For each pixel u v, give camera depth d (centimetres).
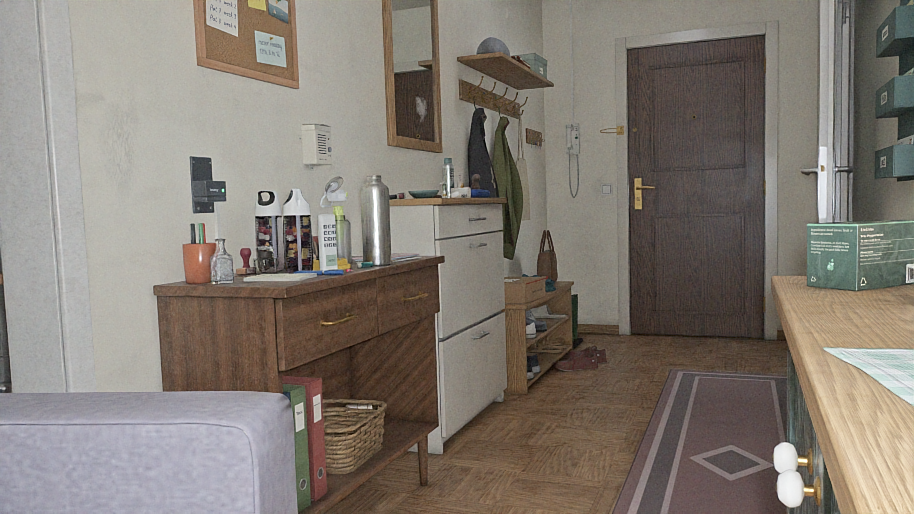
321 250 192.7
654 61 501.7
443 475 262.3
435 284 246.9
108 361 165.6
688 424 310.7
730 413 324.5
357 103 273.1
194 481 114.6
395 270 213.8
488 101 409.3
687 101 496.2
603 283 527.4
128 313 171.0
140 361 174.4
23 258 155.7
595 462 270.5
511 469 266.0
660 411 331.0
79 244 156.5
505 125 418.5
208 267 177.3
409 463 275.7
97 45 162.8
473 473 263.3
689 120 496.8
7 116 153.8
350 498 244.2
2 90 153.6
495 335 340.3
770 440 287.1
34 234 153.9
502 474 261.4
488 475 260.9
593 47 515.5
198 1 190.8
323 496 191.1
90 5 161.0
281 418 126.1
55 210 151.8
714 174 494.1
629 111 510.6
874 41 265.6
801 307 70.9
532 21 502.0
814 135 470.0
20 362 158.8
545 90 530.5
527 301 374.1
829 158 239.4
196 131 192.4
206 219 195.9
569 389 376.9
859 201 299.5
